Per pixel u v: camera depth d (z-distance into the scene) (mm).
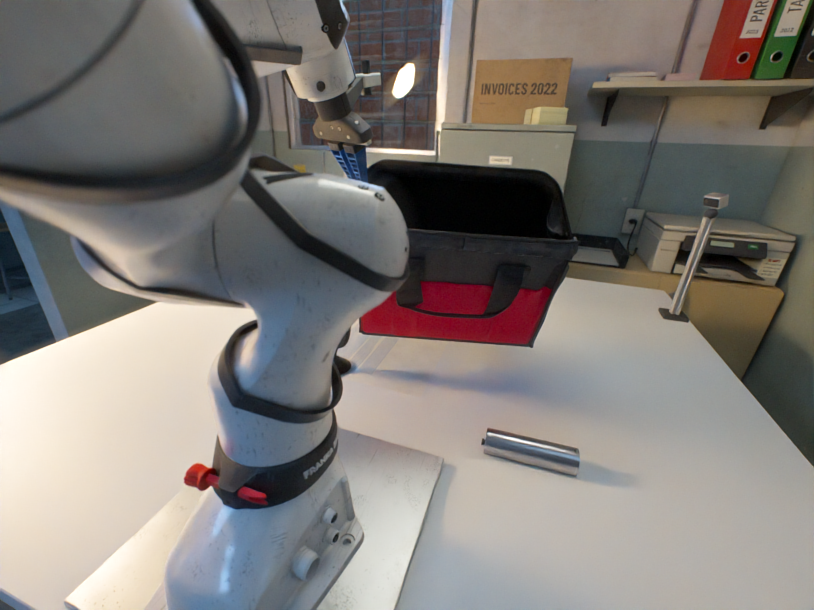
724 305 1426
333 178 265
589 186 1798
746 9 1192
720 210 1655
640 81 1362
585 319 988
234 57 169
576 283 1253
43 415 584
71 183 118
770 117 1457
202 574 308
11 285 3136
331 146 583
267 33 360
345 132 535
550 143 1244
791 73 1213
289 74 484
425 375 722
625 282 1517
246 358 298
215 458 345
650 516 459
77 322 1664
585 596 374
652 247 1534
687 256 1536
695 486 503
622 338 895
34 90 96
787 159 1504
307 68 463
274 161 298
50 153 110
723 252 1371
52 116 102
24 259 1525
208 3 153
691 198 1675
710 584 389
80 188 119
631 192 1747
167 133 130
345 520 414
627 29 1533
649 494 489
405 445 553
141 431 560
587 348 844
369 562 388
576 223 1880
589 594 376
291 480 332
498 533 432
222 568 308
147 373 696
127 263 193
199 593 303
